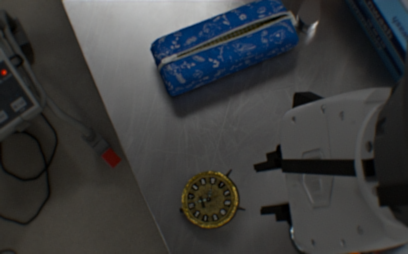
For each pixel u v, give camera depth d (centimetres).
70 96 170.8
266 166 42.4
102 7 83.4
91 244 157.3
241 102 78.3
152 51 76.2
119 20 82.7
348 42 80.5
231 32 80.2
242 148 76.4
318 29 81.2
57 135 167.3
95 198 161.3
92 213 160.0
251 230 73.1
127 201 160.8
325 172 31.6
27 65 142.7
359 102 29.7
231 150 76.4
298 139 35.4
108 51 81.2
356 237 30.2
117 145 165.8
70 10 83.5
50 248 157.2
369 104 29.4
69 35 177.0
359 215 29.7
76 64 173.9
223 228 73.3
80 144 166.2
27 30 178.1
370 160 27.7
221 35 75.0
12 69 131.2
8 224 159.5
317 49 80.3
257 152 76.2
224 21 75.5
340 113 31.2
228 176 72.2
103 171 163.6
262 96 78.5
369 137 28.3
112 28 82.3
